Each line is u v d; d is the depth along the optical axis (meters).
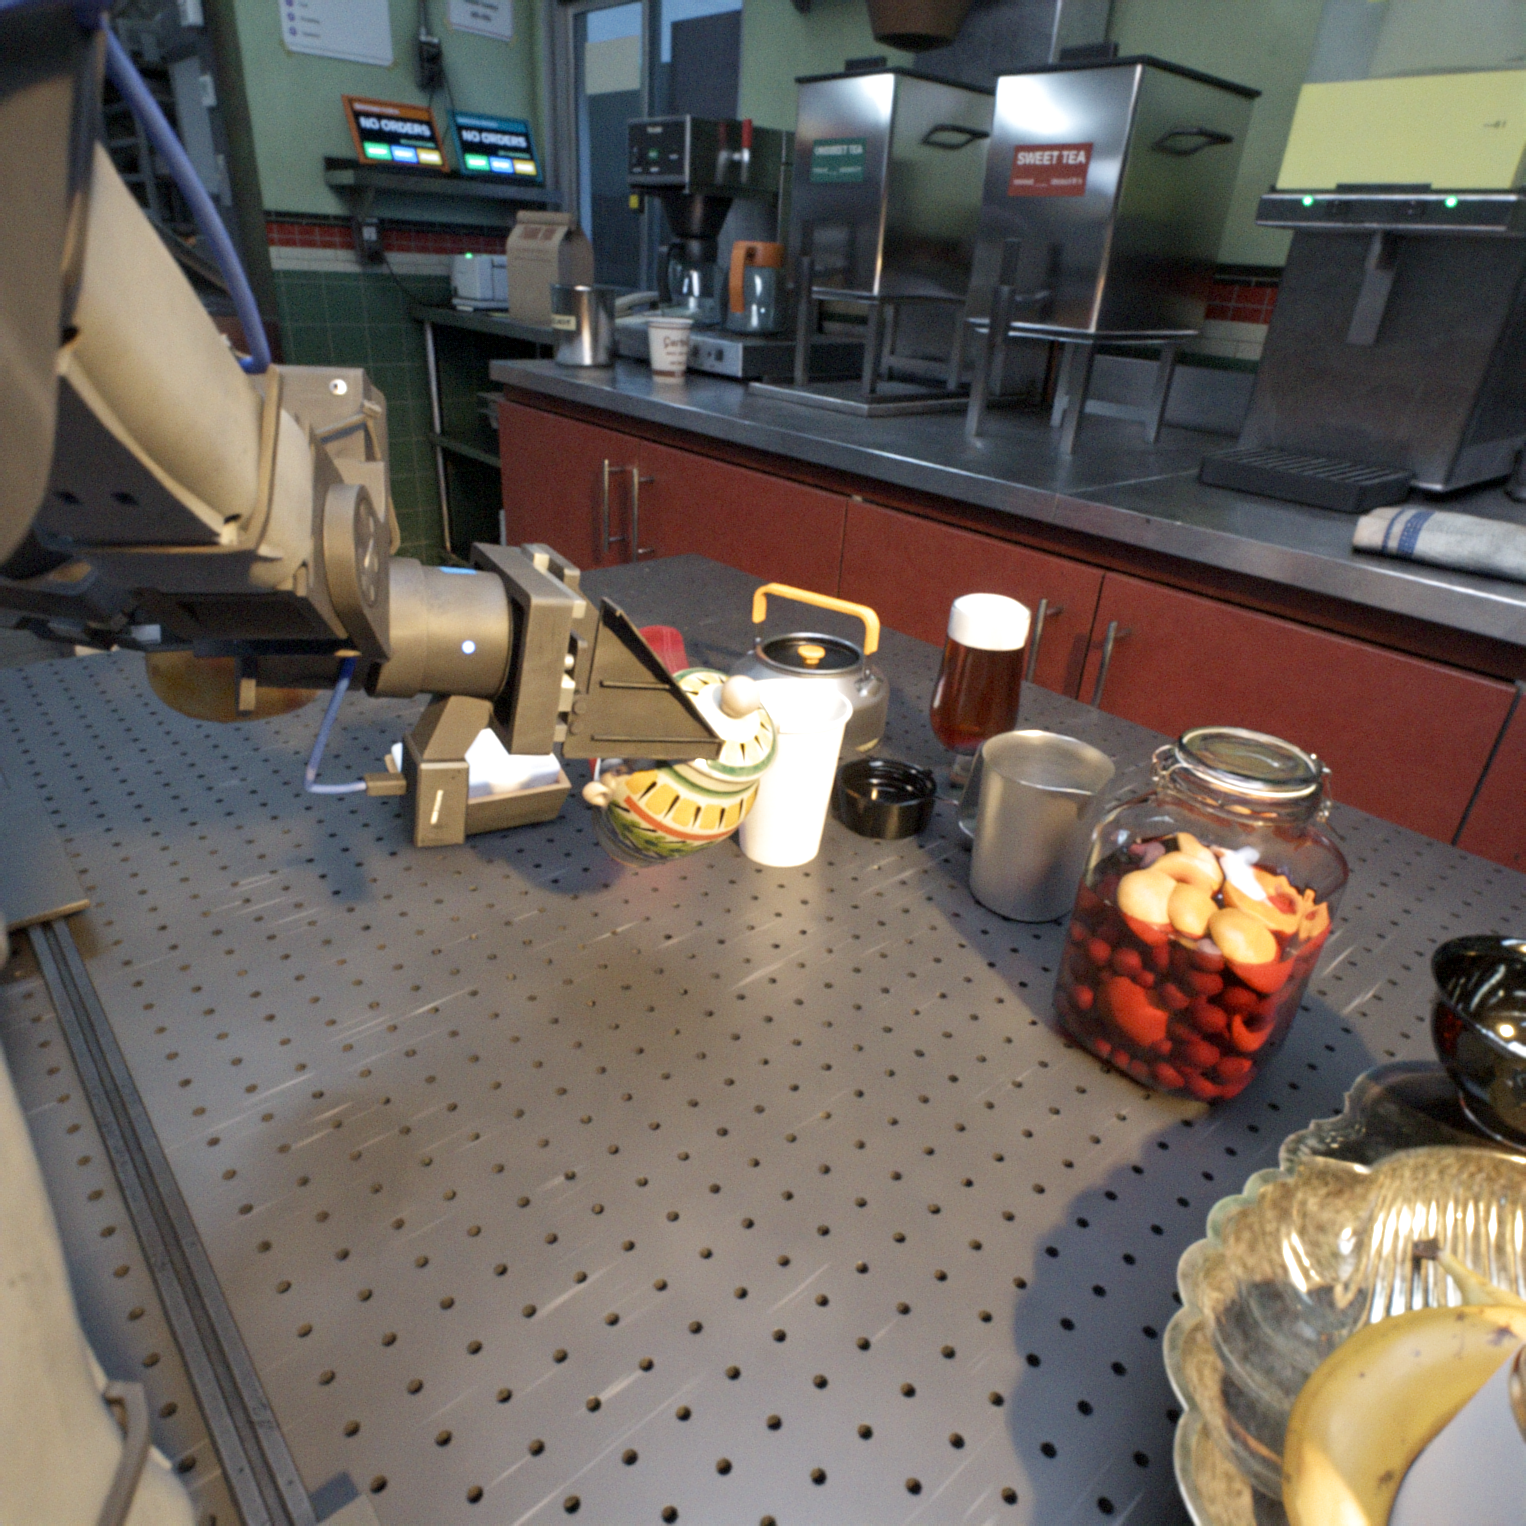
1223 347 1.693
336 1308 0.426
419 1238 0.458
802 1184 0.497
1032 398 1.893
